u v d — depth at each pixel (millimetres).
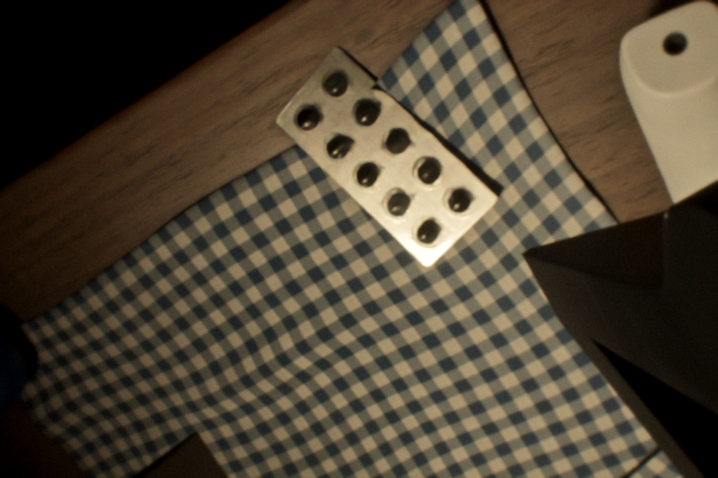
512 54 279
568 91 278
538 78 280
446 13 280
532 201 295
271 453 373
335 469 366
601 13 266
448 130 295
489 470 342
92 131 344
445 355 328
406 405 342
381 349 336
